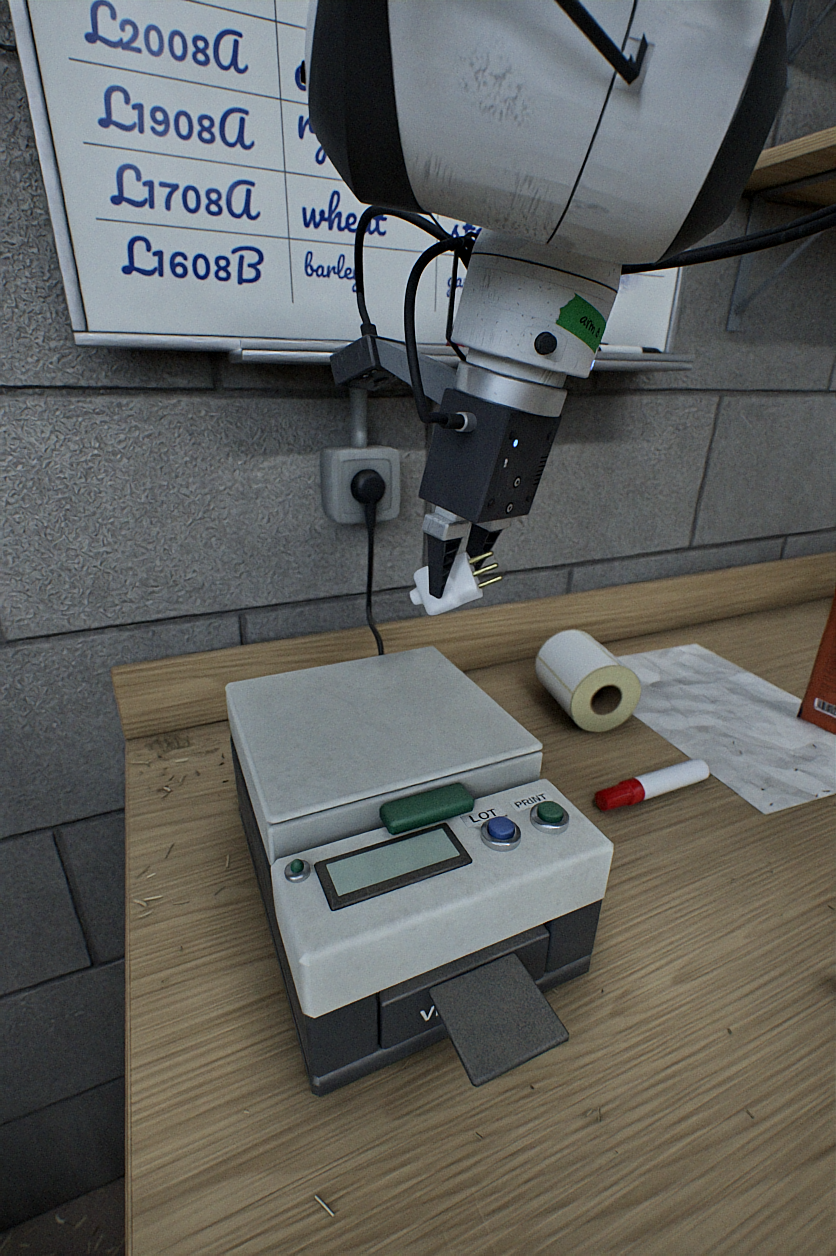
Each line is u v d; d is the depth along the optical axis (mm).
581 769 632
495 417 343
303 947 295
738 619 1025
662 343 766
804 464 1041
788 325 906
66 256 487
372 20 191
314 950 293
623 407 836
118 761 723
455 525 380
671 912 465
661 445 891
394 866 337
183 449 624
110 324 520
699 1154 320
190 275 530
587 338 327
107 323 518
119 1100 934
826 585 1125
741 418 938
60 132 461
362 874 331
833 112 797
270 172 526
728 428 934
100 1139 949
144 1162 314
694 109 202
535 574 883
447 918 320
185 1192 302
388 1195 302
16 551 596
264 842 378
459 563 424
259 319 566
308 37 215
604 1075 356
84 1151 944
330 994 303
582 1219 295
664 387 853
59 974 802
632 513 918
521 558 861
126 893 478
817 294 906
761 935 447
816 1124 334
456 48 197
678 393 867
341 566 749
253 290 555
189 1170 311
